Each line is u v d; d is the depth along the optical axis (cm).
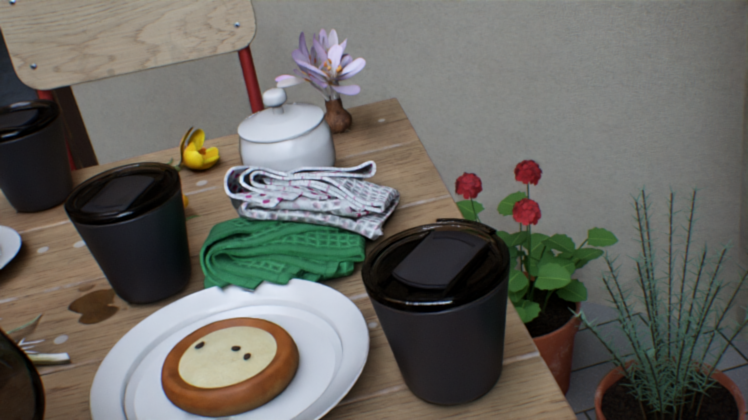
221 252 71.3
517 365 60.0
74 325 73.4
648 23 147.7
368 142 93.0
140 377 64.8
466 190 145.2
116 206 69.3
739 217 156.6
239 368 60.4
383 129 95.1
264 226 74.3
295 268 71.0
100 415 60.0
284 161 81.3
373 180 85.8
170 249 71.6
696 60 146.6
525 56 162.5
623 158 162.6
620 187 165.9
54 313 75.4
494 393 58.1
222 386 59.3
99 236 69.1
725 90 146.6
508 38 162.5
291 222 74.7
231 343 62.7
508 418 56.0
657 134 156.8
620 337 172.5
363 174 82.7
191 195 89.7
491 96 170.6
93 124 240.9
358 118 98.6
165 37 144.7
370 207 75.4
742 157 150.7
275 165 81.5
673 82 150.5
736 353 163.5
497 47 164.6
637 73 153.0
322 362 62.7
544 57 160.7
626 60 152.9
